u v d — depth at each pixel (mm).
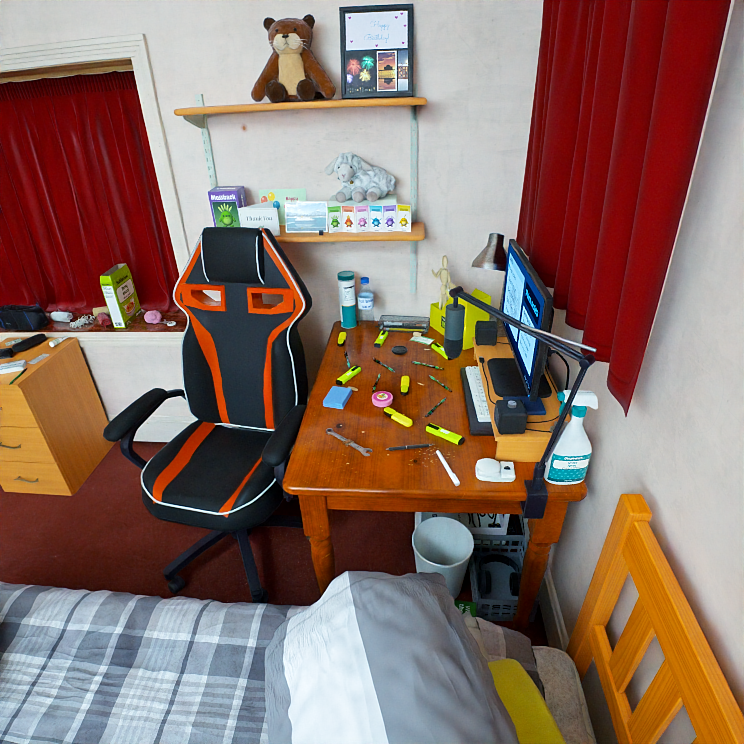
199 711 972
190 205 1954
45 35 1661
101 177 2197
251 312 1761
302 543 1999
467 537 1721
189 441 1824
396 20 1565
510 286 1492
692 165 700
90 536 2049
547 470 1214
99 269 2457
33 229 2345
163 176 1882
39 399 2047
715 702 609
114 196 2255
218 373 1879
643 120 845
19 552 1975
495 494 1207
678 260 872
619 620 1092
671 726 843
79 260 2431
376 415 1506
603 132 1010
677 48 693
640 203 824
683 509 845
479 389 1531
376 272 2047
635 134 862
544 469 1159
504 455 1291
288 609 1163
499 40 1588
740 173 692
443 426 1447
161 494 1609
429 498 1229
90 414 2397
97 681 1022
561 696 1015
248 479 1616
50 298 2585
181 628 1113
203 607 1164
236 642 1090
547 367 1558
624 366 937
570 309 1245
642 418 1012
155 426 2554
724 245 735
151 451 2541
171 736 931
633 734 849
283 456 1467
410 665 696
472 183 1835
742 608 674
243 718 957
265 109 1575
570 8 1149
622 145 888
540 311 1143
